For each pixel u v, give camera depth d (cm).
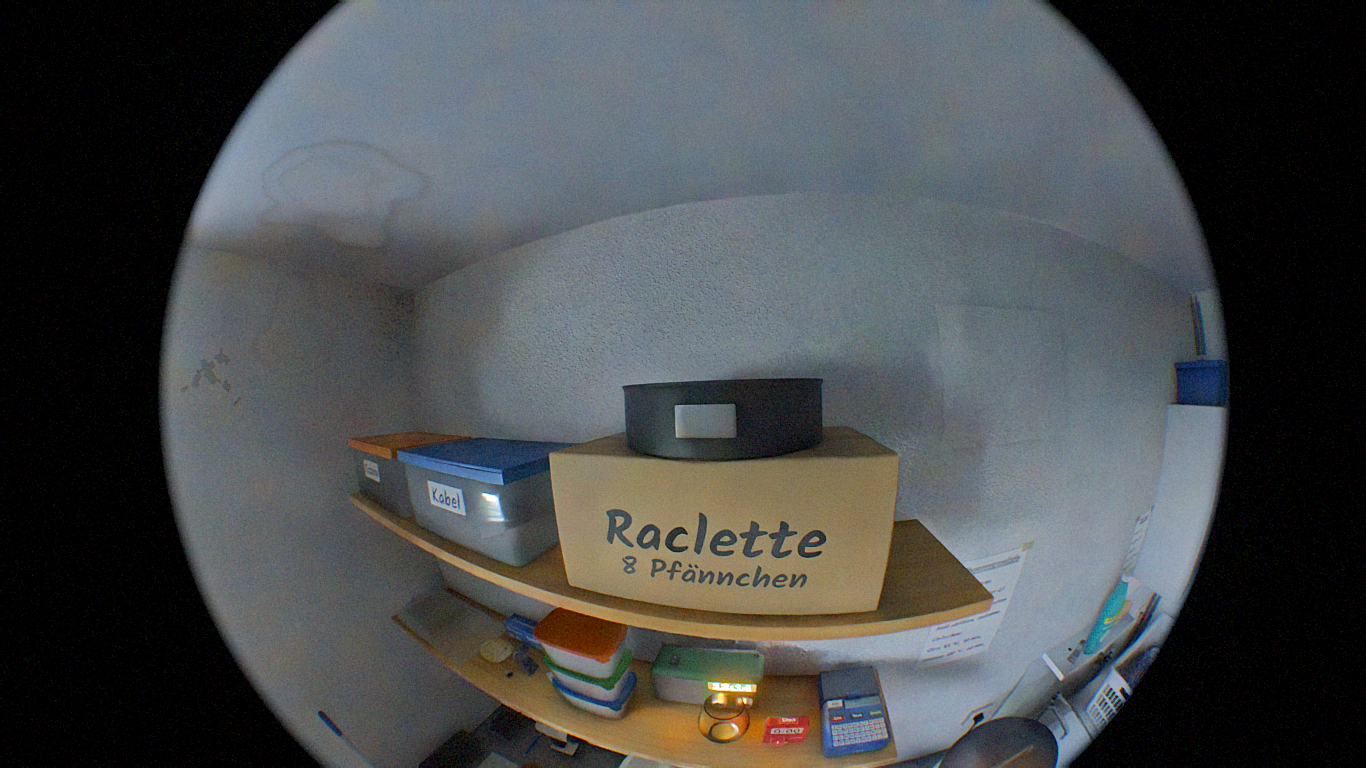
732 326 50.2
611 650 37.3
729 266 50.1
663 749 30.1
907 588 26.1
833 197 45.7
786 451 27.6
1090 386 32.1
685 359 52.0
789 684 44.9
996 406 39.6
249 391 20.7
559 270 57.7
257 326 21.9
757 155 37.6
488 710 63.7
